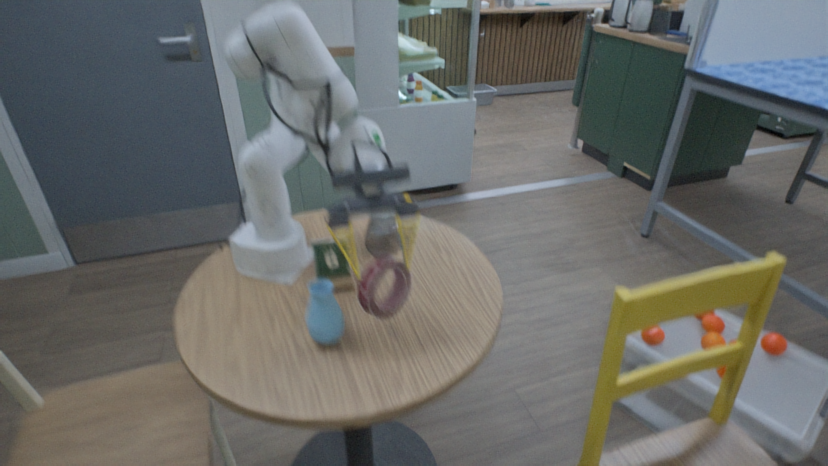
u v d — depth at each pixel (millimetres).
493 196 2934
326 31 2121
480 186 3052
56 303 2047
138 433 1002
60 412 1043
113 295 2097
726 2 1991
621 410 1592
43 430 1003
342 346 826
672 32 2798
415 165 2789
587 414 1579
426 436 1508
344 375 771
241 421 1550
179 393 1093
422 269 1021
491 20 4433
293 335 848
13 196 2035
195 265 2297
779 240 2514
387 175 734
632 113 2965
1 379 989
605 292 2134
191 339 838
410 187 2855
